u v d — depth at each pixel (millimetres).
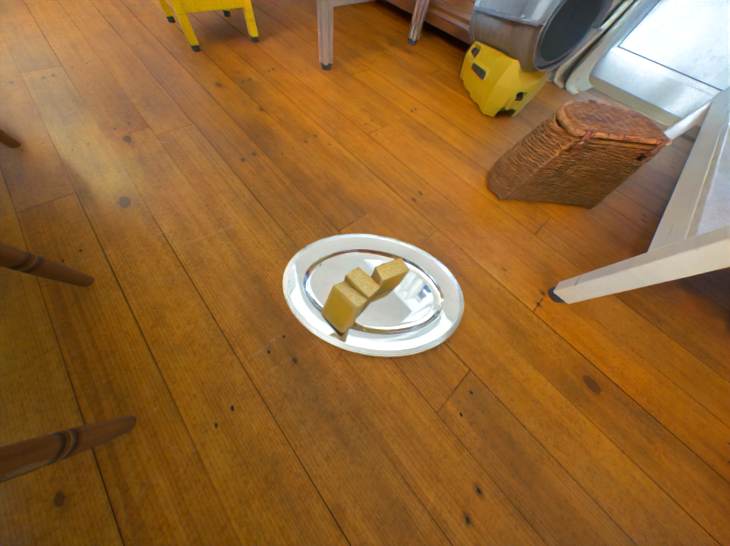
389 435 366
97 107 654
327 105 785
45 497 295
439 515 328
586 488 362
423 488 340
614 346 481
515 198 646
